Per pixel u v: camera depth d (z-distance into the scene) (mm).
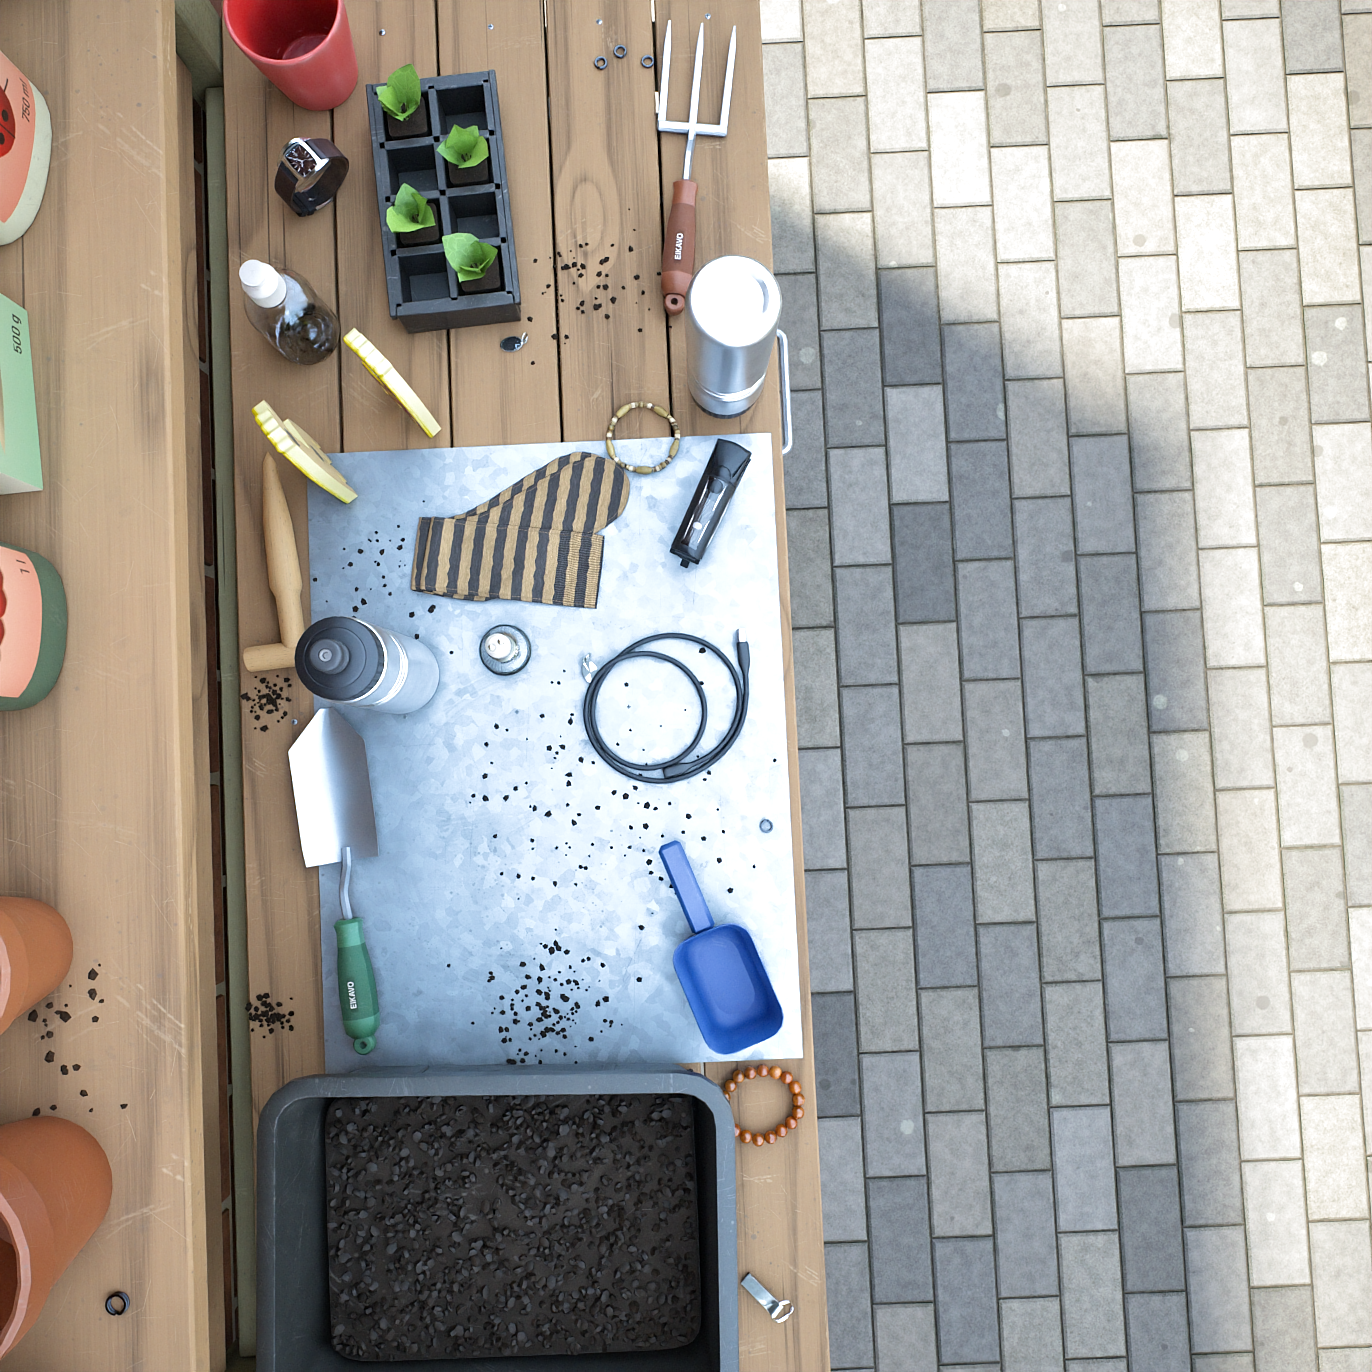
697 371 877
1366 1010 1838
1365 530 1878
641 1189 902
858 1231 1824
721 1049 925
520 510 994
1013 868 1853
